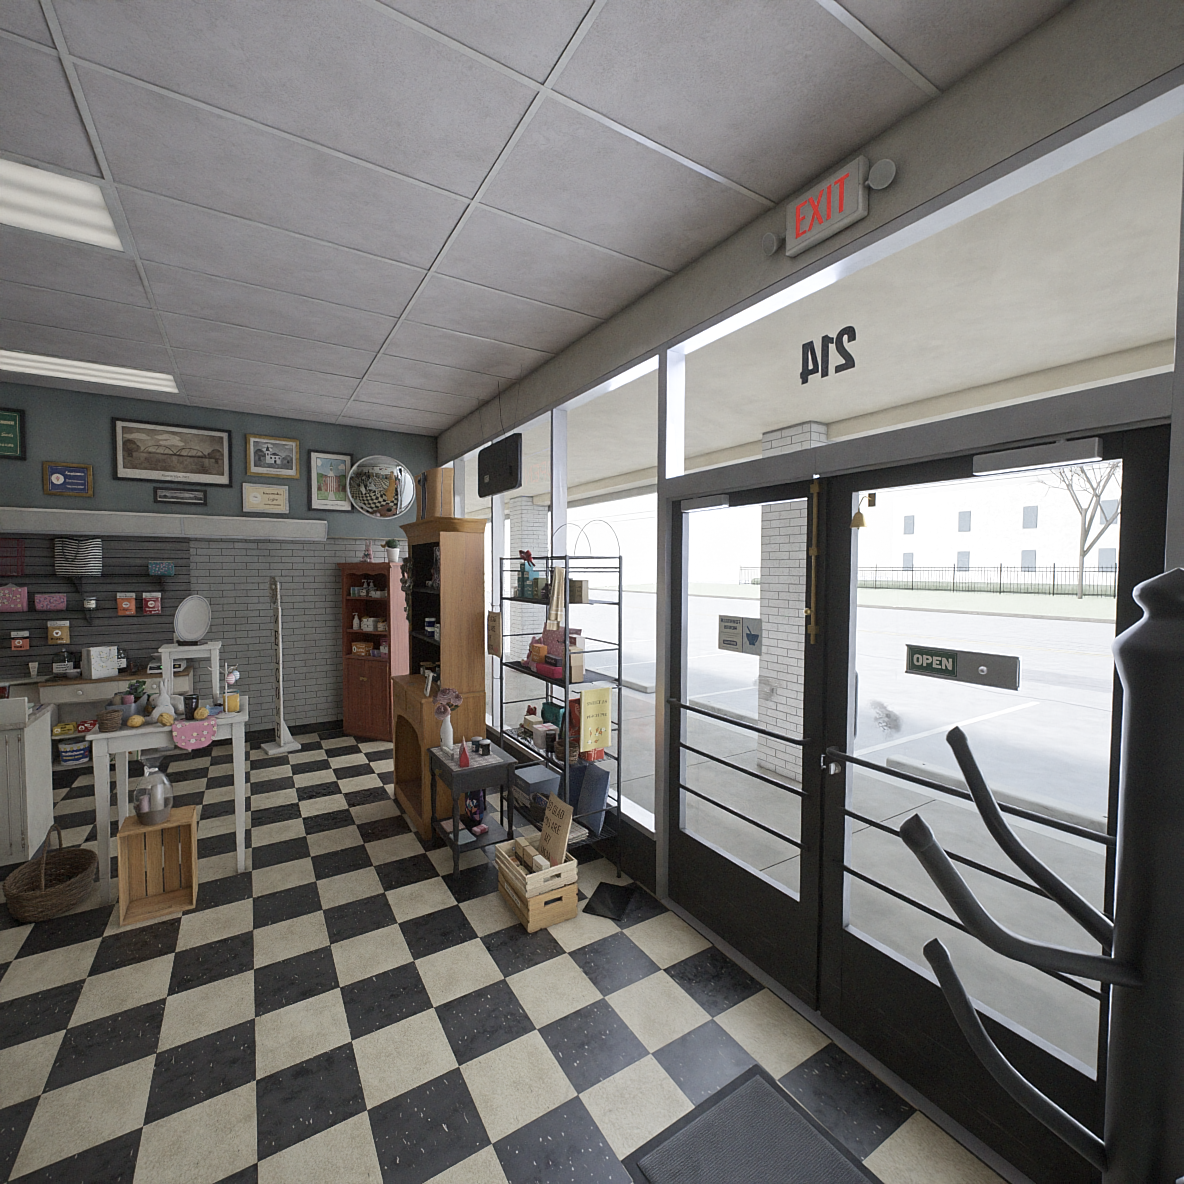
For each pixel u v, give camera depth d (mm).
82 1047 2015
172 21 1480
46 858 3039
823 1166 1613
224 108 1761
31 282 2841
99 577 4912
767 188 2122
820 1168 1608
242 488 5223
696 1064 1954
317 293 2947
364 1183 1573
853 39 1524
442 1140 1691
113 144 1913
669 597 2872
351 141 1895
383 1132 1715
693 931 2670
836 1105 1806
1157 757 337
